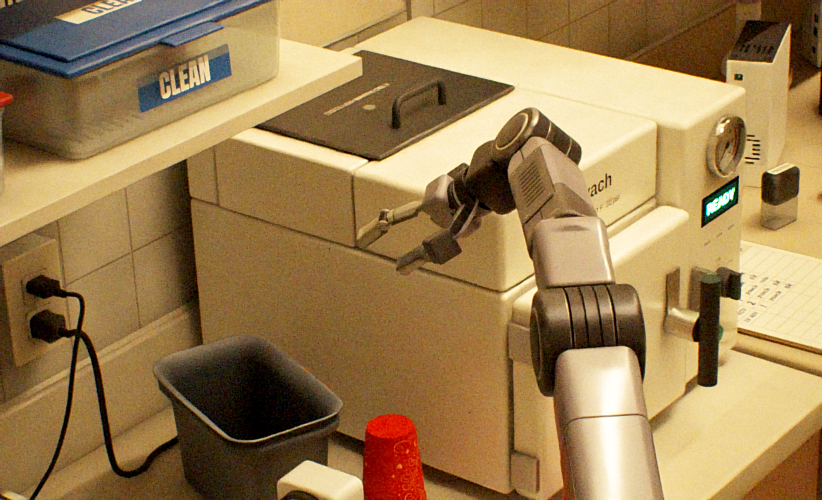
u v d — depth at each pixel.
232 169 2.212
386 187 2.079
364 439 2.240
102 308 2.255
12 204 1.658
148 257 2.294
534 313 1.547
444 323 2.098
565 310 1.525
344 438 2.289
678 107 2.222
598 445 1.466
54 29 1.763
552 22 2.825
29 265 2.101
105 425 2.127
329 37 2.466
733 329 2.389
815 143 2.964
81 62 1.699
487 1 2.691
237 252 2.256
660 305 2.201
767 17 3.297
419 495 2.109
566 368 1.506
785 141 2.974
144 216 2.272
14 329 2.106
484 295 2.049
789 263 2.605
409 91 2.181
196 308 2.366
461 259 2.051
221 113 1.819
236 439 2.239
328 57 1.937
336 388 2.237
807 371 2.388
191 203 2.275
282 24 2.392
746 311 2.492
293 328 2.245
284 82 1.882
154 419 2.341
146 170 1.739
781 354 2.407
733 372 2.391
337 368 2.224
